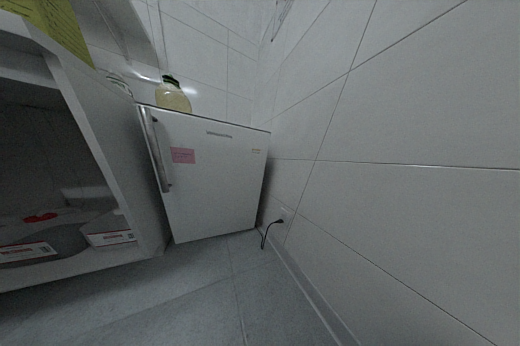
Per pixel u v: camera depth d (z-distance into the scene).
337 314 0.318
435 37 0.166
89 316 0.315
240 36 0.675
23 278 0.320
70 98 0.205
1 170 0.478
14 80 0.190
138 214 0.364
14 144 0.512
